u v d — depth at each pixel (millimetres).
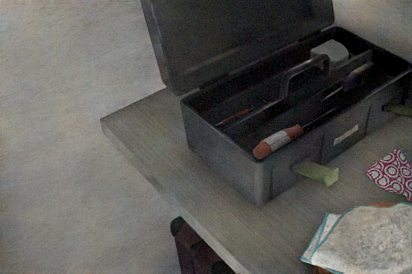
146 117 963
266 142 744
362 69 873
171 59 853
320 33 958
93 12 842
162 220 1267
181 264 1277
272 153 712
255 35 940
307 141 739
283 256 695
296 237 719
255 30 936
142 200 1180
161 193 847
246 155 708
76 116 937
